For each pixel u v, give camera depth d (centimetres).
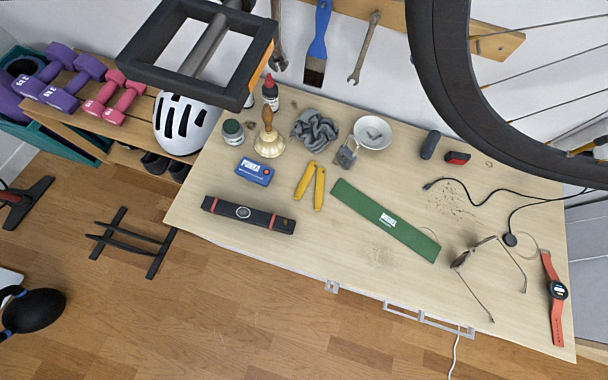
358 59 54.3
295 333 102.2
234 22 19.8
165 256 108.4
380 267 57.0
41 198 112.7
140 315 99.9
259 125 67.4
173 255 108.8
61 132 92.7
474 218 63.1
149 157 111.0
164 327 99.2
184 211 57.8
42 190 112.4
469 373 102.2
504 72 51.9
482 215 63.6
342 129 69.2
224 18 19.4
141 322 99.1
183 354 96.6
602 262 71.2
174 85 17.1
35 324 87.7
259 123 67.7
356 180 64.1
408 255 58.5
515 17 43.0
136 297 102.0
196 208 58.3
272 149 62.7
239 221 58.1
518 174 68.8
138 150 116.5
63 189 114.9
